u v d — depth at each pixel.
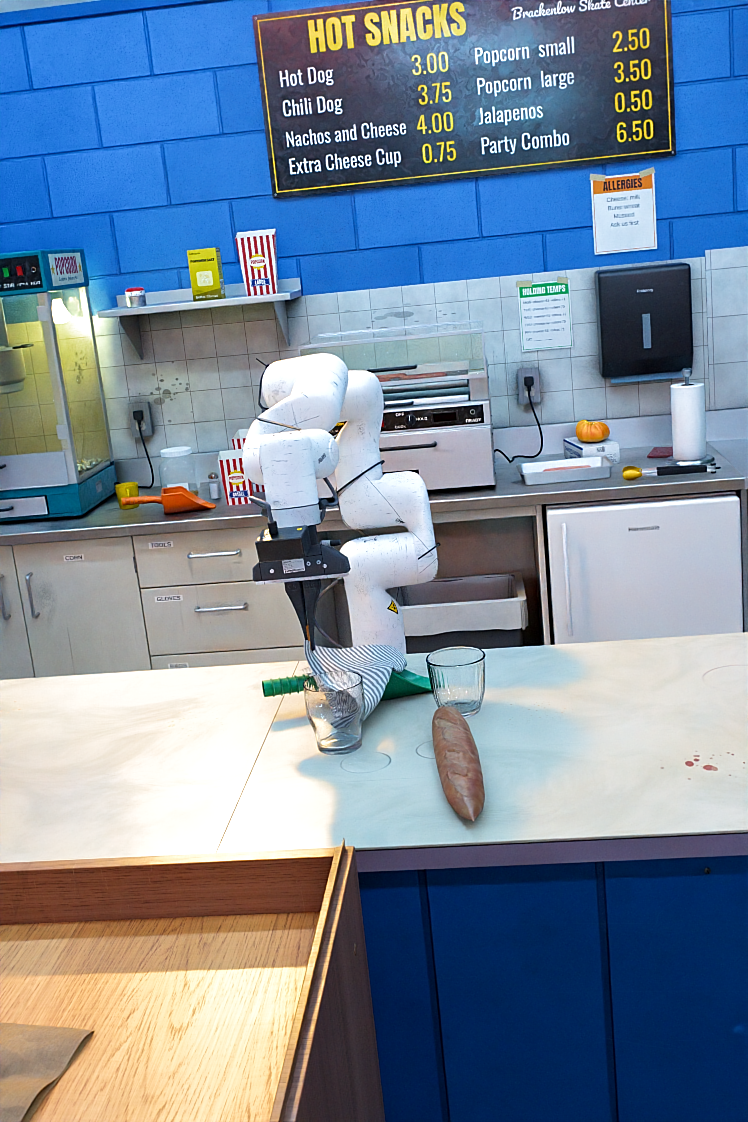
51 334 3.721
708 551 3.556
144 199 4.084
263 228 4.074
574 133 3.900
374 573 2.148
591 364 4.084
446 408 3.636
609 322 3.917
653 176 3.923
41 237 4.146
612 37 3.819
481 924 1.430
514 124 3.909
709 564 3.565
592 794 1.444
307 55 3.911
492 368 4.116
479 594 4.032
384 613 2.170
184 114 4.003
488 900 1.421
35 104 4.037
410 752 1.614
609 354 3.942
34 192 4.110
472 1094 1.490
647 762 1.514
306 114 3.957
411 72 3.897
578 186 3.952
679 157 3.903
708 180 3.913
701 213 3.940
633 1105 1.474
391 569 2.151
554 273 4.019
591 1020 1.449
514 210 3.989
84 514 3.935
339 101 3.938
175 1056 1.029
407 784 1.520
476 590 4.029
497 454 4.175
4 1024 1.086
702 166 3.904
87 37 3.969
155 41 3.953
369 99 3.929
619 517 3.553
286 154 3.994
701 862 1.385
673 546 3.561
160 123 4.017
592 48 3.832
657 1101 1.469
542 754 1.567
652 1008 1.438
